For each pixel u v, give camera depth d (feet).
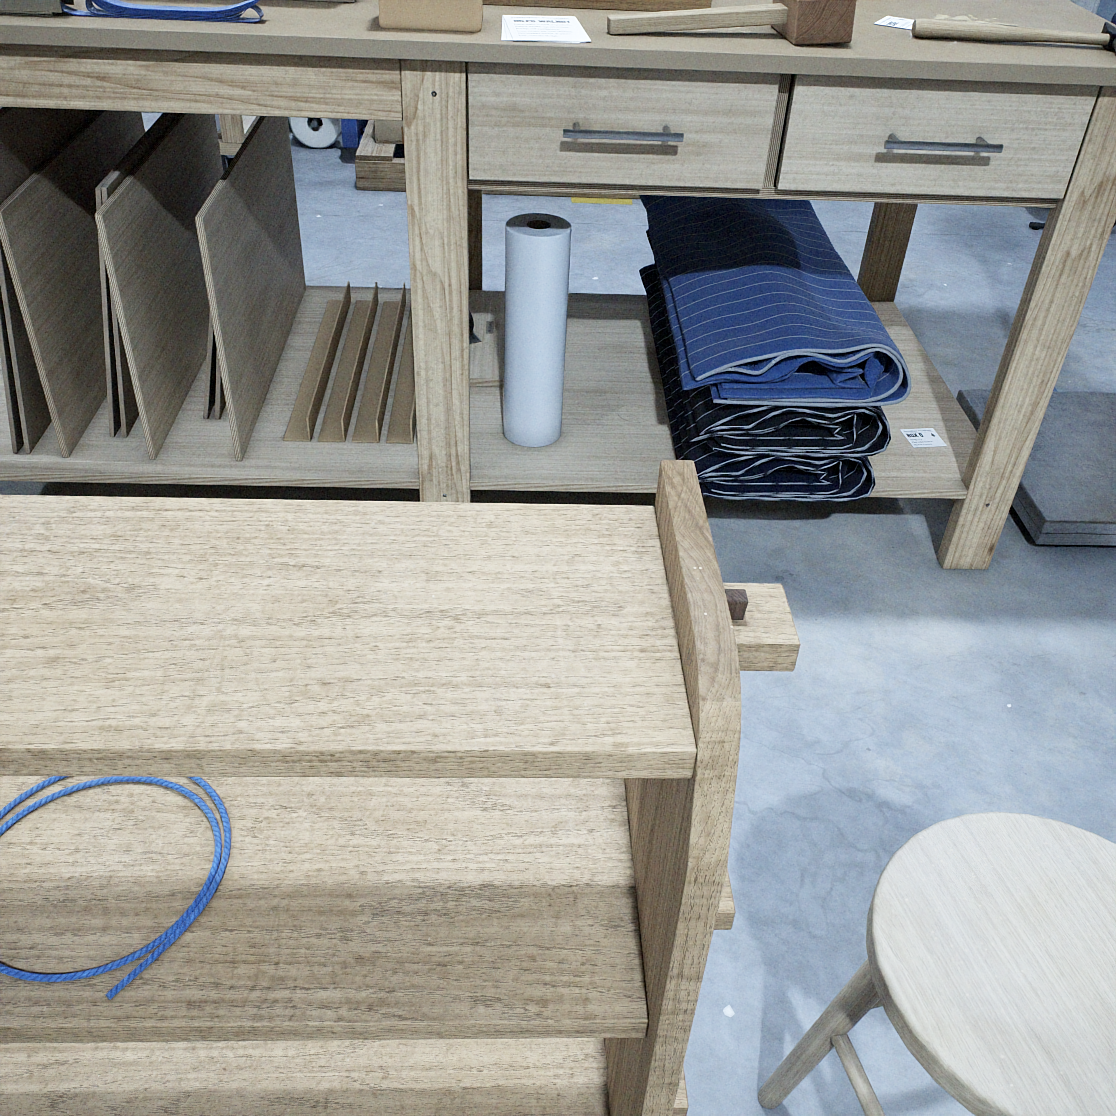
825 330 5.854
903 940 2.962
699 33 5.013
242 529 2.052
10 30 4.612
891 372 5.845
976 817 3.311
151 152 6.133
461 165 5.114
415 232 5.306
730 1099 4.072
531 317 6.012
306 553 2.003
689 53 4.749
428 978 2.192
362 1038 2.145
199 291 7.079
